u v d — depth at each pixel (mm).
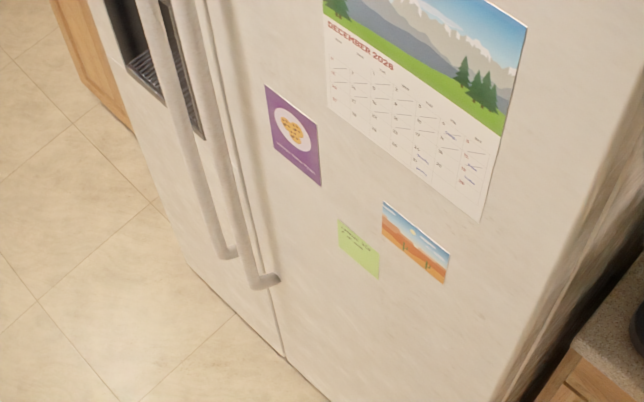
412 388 1277
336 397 1762
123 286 2101
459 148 684
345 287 1177
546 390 1348
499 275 790
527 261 729
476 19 547
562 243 664
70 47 2144
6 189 2260
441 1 562
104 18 1183
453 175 723
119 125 2384
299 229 1154
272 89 892
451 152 699
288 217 1154
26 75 2501
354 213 960
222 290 1902
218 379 1974
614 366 1043
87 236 2180
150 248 2163
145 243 2171
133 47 1243
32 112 2415
